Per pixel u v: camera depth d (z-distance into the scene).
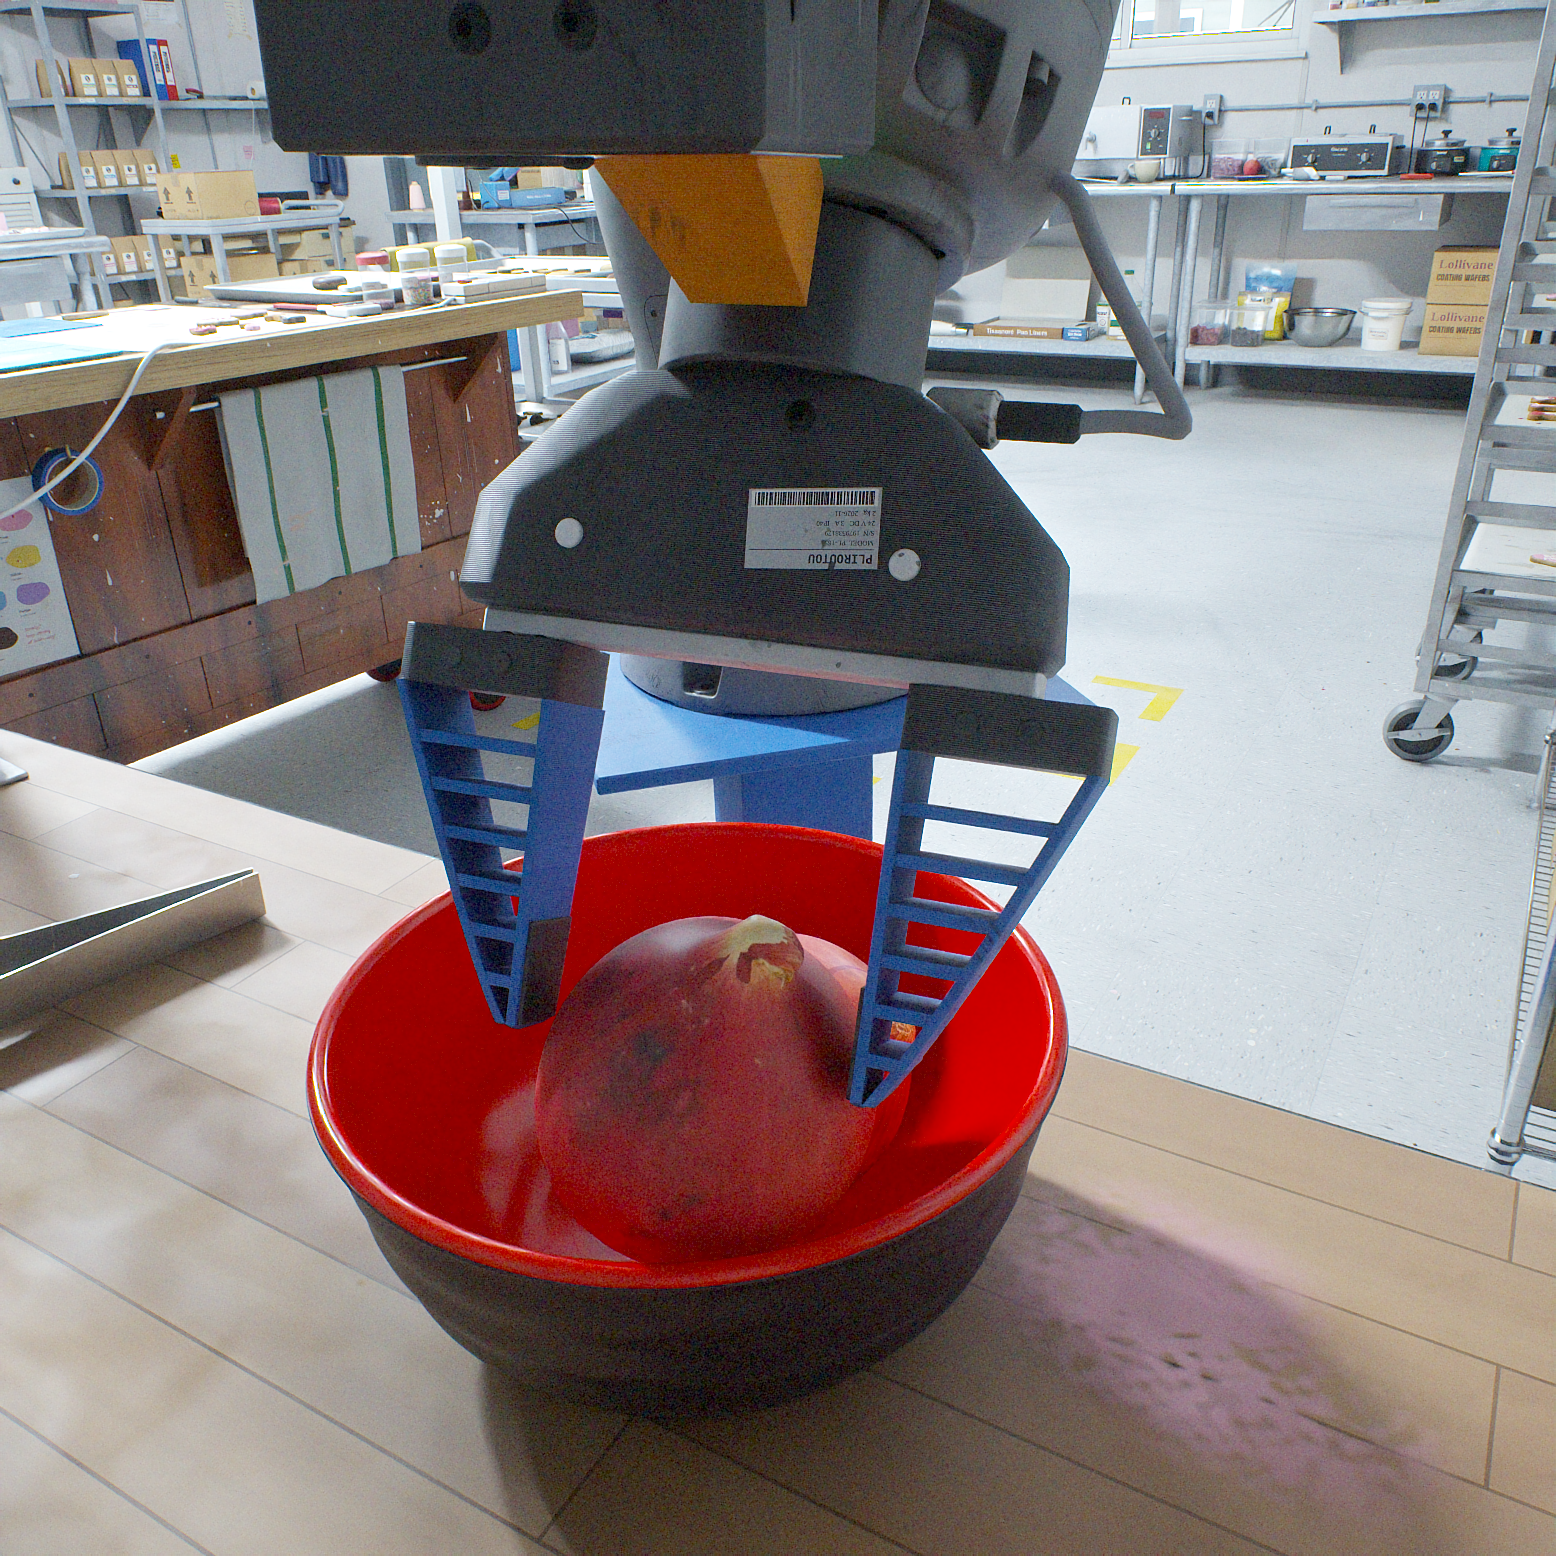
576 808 0.277
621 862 0.396
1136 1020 1.849
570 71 0.148
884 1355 0.283
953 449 0.232
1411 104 5.368
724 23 0.141
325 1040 0.308
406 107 0.156
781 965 0.242
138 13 6.788
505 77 0.151
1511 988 1.889
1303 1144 0.380
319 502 2.270
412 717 0.270
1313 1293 0.332
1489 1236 0.347
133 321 2.309
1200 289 6.089
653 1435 0.301
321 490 2.266
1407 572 3.615
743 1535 0.279
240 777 2.661
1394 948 1.989
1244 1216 0.356
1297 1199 0.361
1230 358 5.605
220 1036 0.443
